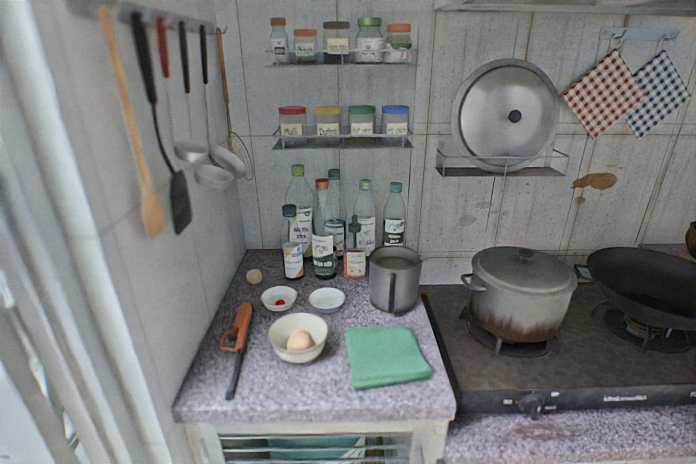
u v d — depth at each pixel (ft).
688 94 3.344
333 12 3.103
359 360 2.469
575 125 3.523
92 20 1.539
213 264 3.005
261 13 3.097
